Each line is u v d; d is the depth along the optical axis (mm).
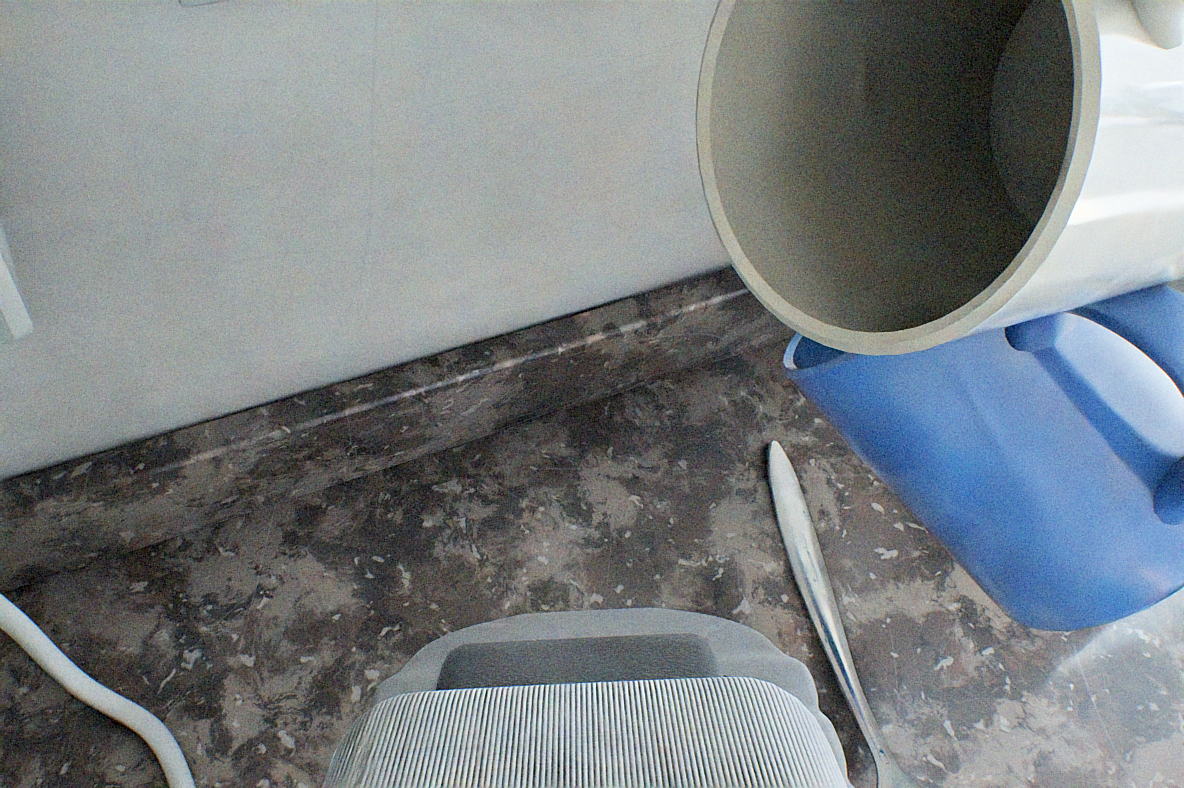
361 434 397
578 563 412
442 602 399
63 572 389
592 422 445
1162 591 293
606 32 315
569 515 422
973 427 287
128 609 386
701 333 442
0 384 327
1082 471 286
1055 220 177
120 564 394
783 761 82
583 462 435
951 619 416
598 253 396
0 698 367
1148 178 186
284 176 308
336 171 314
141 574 393
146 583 392
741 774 81
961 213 268
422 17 285
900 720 394
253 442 375
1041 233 179
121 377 345
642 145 360
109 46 257
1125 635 421
